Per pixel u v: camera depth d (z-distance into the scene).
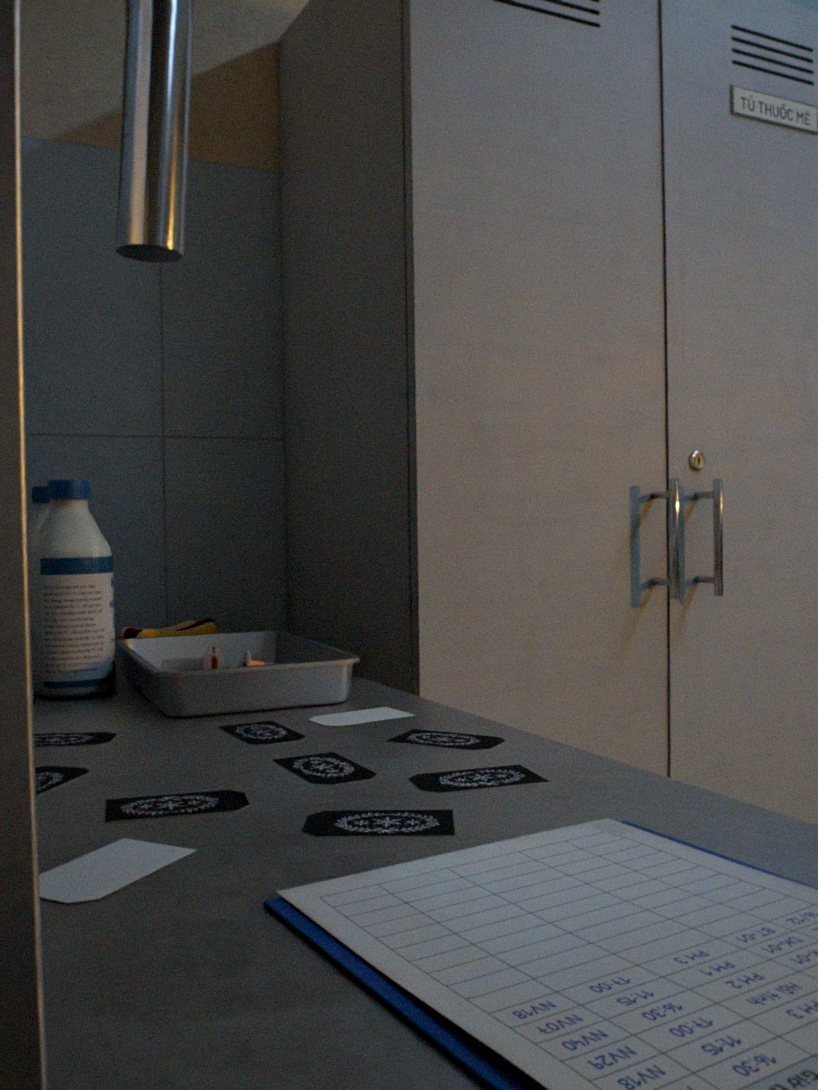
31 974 0.178
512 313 1.183
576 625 1.233
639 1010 0.353
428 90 1.128
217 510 1.460
